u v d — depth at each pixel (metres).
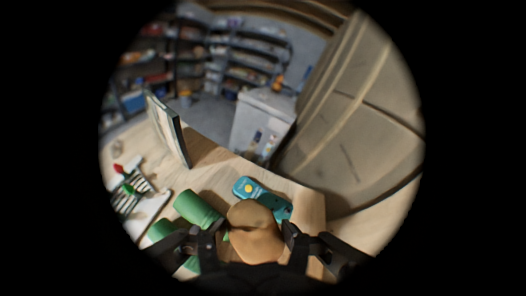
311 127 0.701
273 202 0.168
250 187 0.175
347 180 0.220
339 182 0.247
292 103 1.156
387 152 0.123
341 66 0.500
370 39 0.175
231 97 2.219
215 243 0.052
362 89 0.254
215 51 1.649
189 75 1.723
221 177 0.192
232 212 0.090
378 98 0.175
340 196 0.214
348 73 0.392
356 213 0.123
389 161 0.110
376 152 0.157
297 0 0.581
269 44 1.582
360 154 0.212
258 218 0.081
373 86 0.198
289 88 1.935
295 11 0.756
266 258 0.051
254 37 1.533
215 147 0.243
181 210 0.089
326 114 0.541
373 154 0.165
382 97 0.158
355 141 0.251
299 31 1.234
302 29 1.187
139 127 0.161
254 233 0.069
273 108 0.724
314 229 0.157
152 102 0.095
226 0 0.730
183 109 1.555
